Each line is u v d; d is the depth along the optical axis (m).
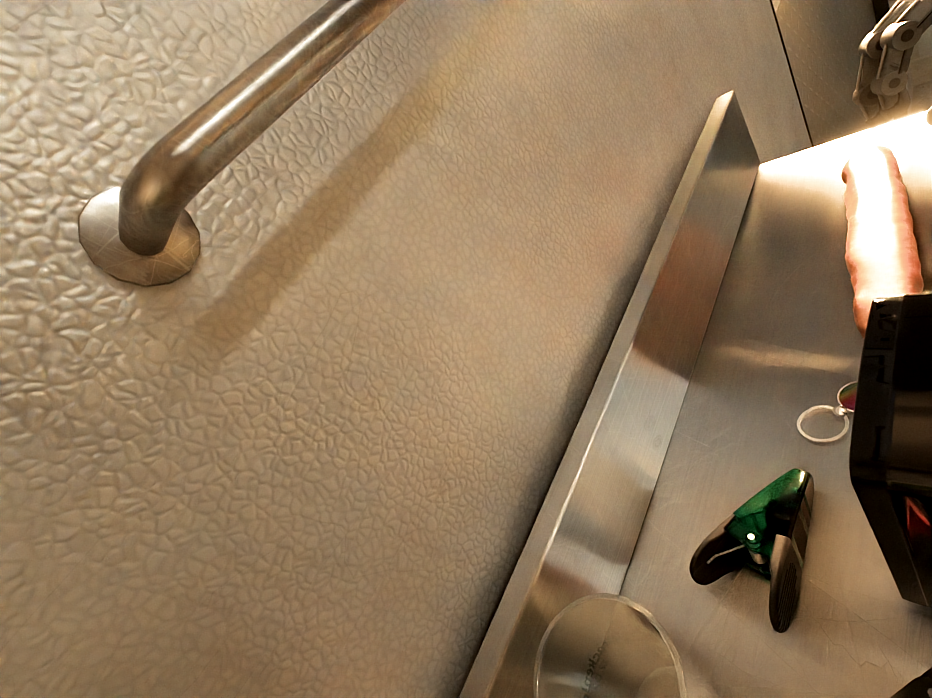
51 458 0.164
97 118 0.174
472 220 0.292
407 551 0.256
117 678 0.174
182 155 0.130
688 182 0.437
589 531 0.312
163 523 0.184
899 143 0.427
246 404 0.205
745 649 0.269
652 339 0.371
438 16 0.278
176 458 0.187
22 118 0.161
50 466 0.163
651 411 0.368
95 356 0.172
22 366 0.159
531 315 0.325
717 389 0.390
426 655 0.263
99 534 0.172
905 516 0.170
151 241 0.159
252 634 0.204
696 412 0.389
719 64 0.546
